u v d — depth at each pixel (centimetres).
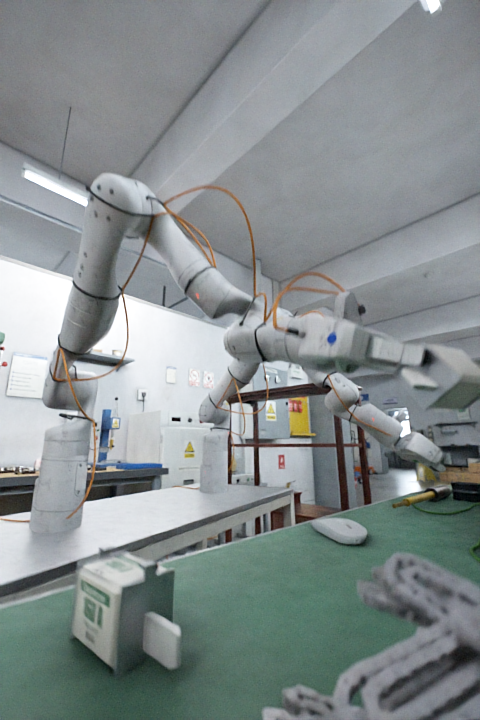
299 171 289.1
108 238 54.4
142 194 54.7
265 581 34.8
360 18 145.5
